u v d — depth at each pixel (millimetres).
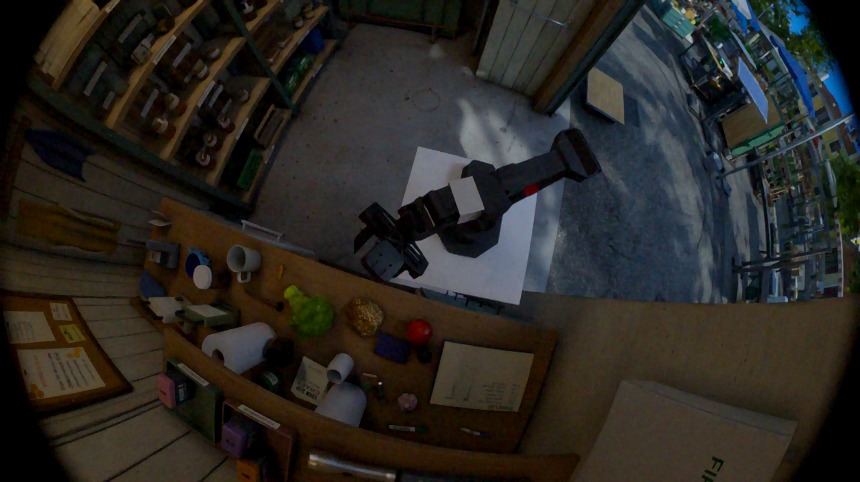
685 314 345
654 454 199
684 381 283
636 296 1738
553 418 624
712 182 2099
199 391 340
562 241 1761
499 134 1861
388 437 384
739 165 2318
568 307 803
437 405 695
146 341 480
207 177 1137
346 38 1946
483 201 375
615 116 1855
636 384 329
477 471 366
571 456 385
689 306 341
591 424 469
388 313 735
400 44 1963
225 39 892
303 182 1686
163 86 773
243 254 709
